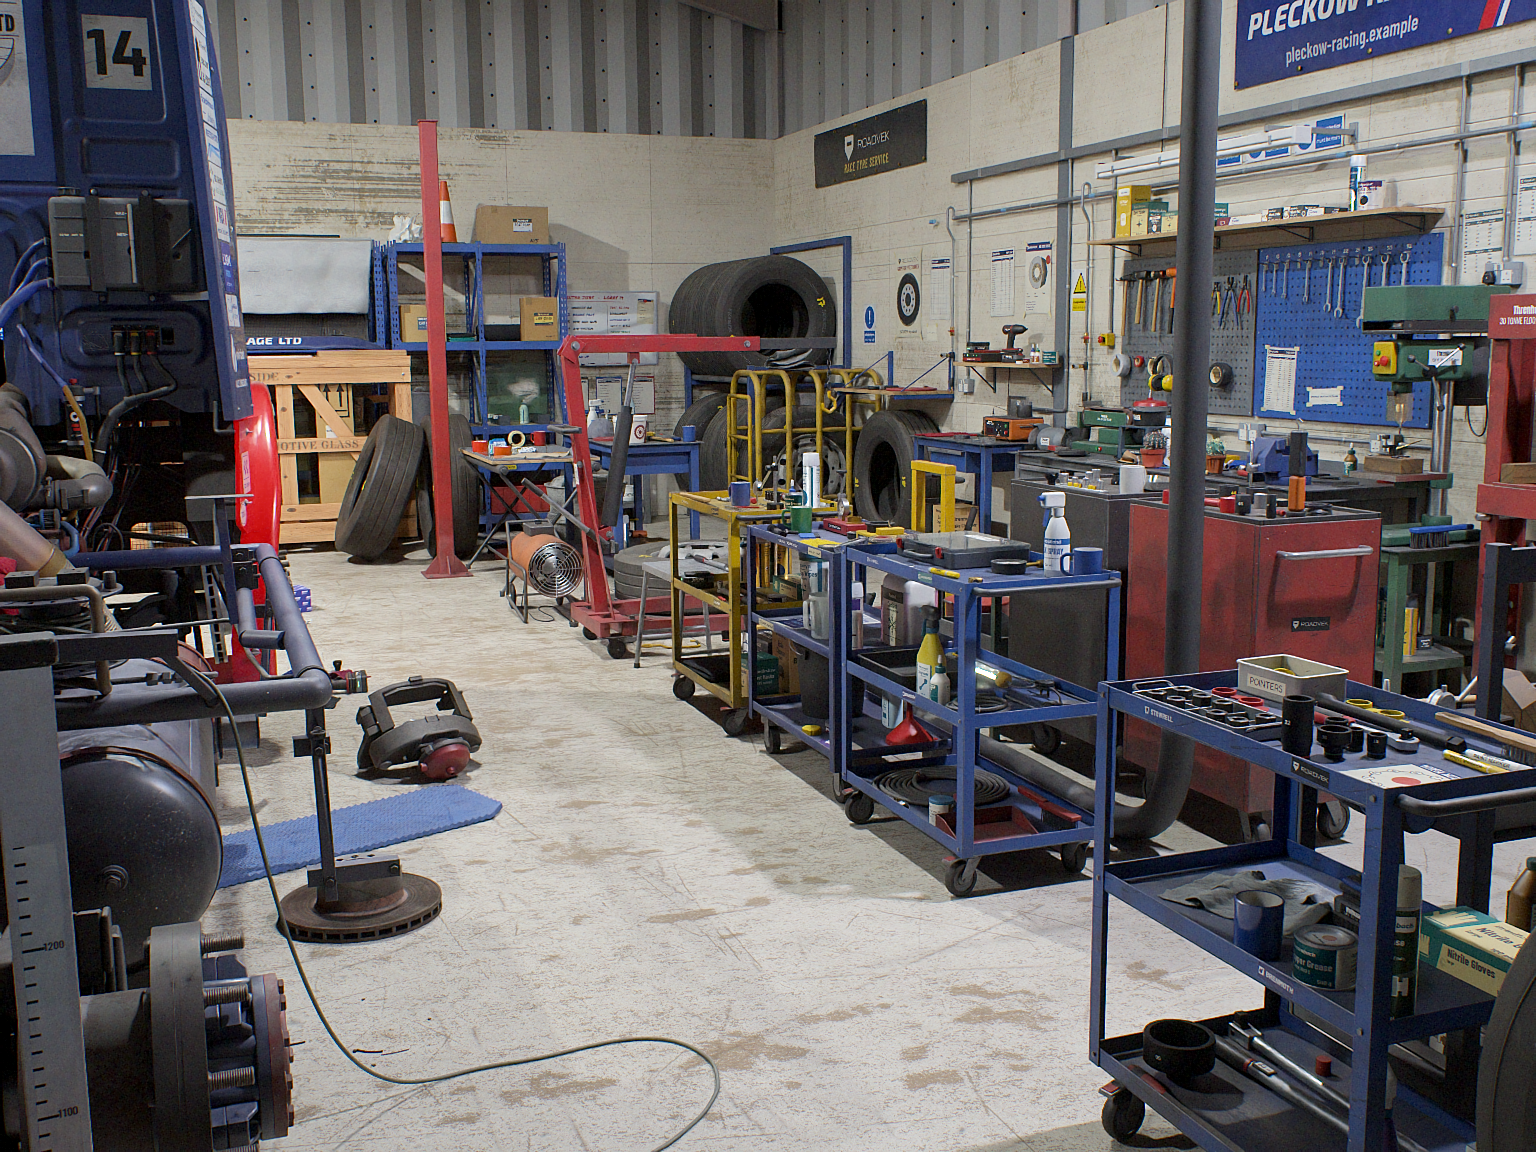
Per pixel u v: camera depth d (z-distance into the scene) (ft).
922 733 16.846
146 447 21.721
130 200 15.543
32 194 15.644
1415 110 20.854
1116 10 27.459
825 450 37.404
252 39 38.408
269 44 38.320
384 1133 9.764
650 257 42.413
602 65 41.589
